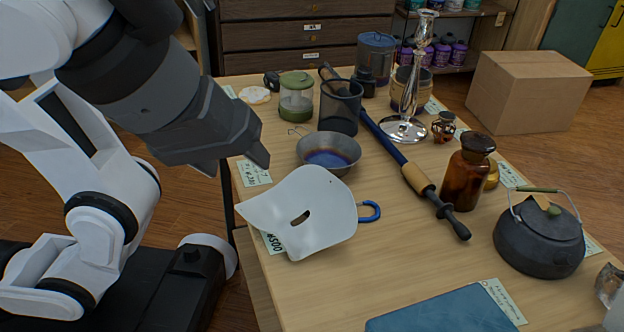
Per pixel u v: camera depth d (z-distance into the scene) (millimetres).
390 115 969
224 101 396
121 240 826
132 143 2023
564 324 577
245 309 1371
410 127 915
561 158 2242
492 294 606
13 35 244
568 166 2187
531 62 2328
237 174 771
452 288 610
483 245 683
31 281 1054
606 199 1994
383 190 771
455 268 640
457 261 651
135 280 1221
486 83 2381
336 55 2218
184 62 343
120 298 1170
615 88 3041
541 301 604
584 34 2593
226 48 1982
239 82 1054
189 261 1234
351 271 619
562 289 625
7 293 983
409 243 673
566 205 1932
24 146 734
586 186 2062
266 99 984
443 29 2900
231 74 2072
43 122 695
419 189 747
